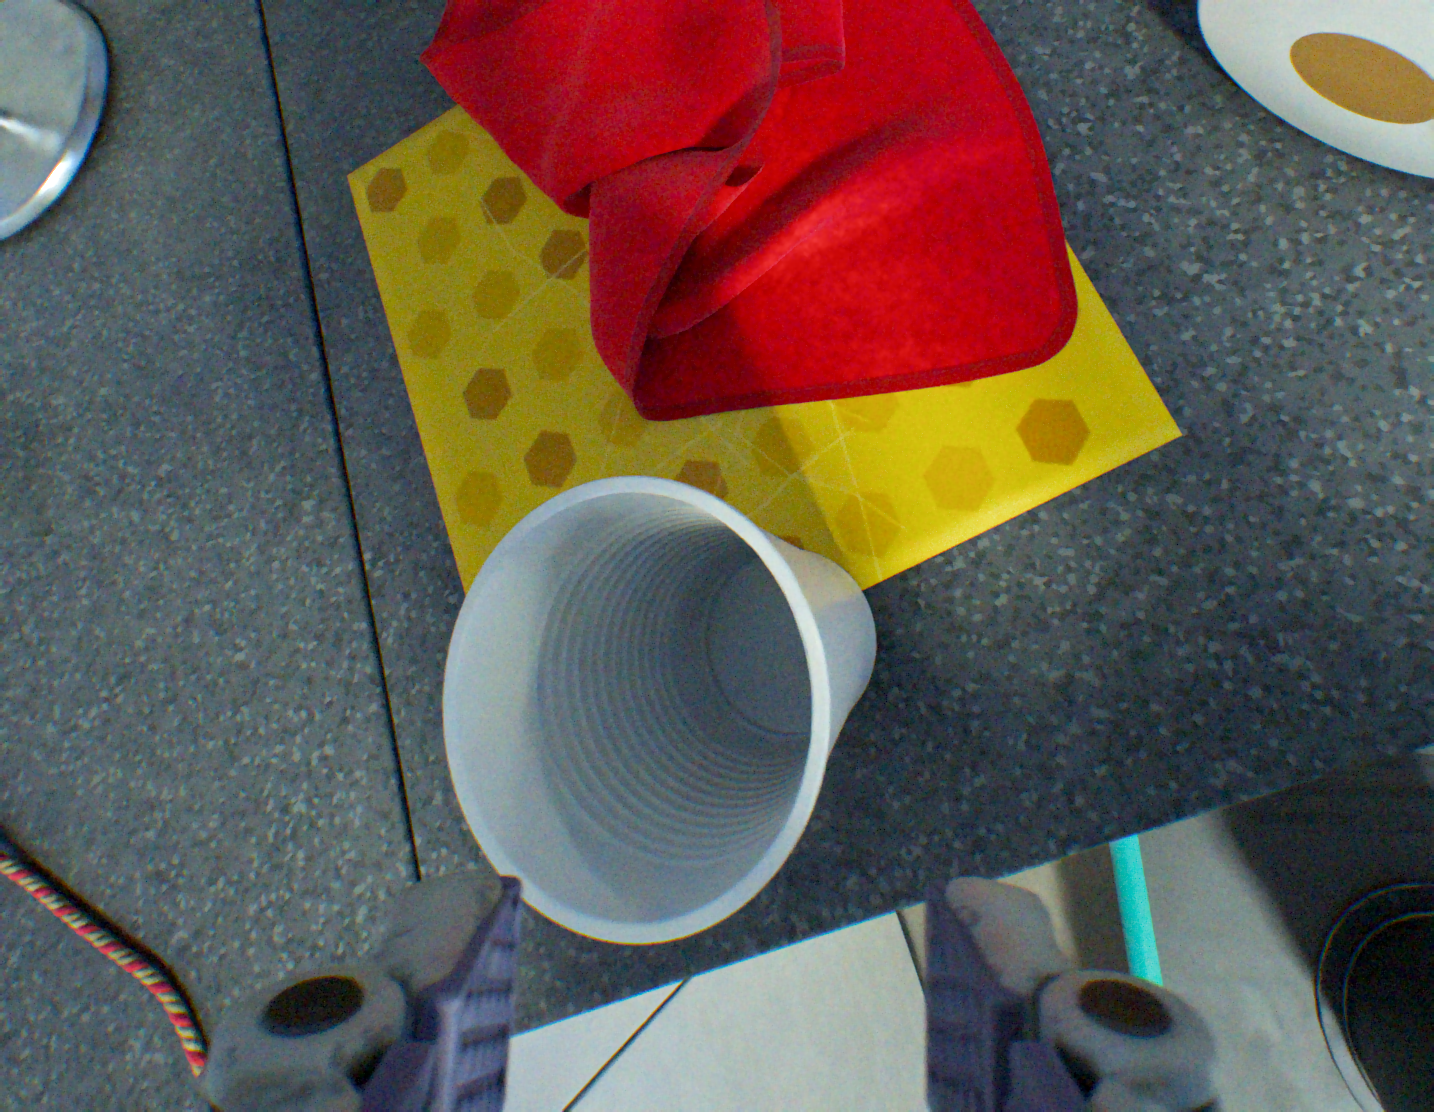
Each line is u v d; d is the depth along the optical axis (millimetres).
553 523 234
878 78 367
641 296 345
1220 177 320
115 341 465
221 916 370
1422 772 798
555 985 324
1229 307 309
